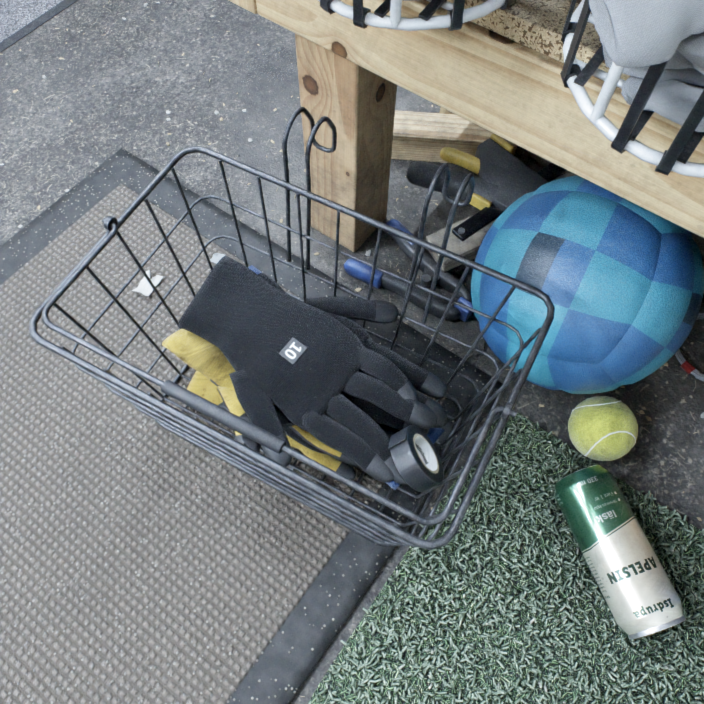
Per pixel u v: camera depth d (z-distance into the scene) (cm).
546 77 39.4
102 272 76.0
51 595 59.4
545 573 60.7
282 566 60.7
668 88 30.4
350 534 62.1
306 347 55.4
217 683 56.2
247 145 86.2
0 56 93.8
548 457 65.9
